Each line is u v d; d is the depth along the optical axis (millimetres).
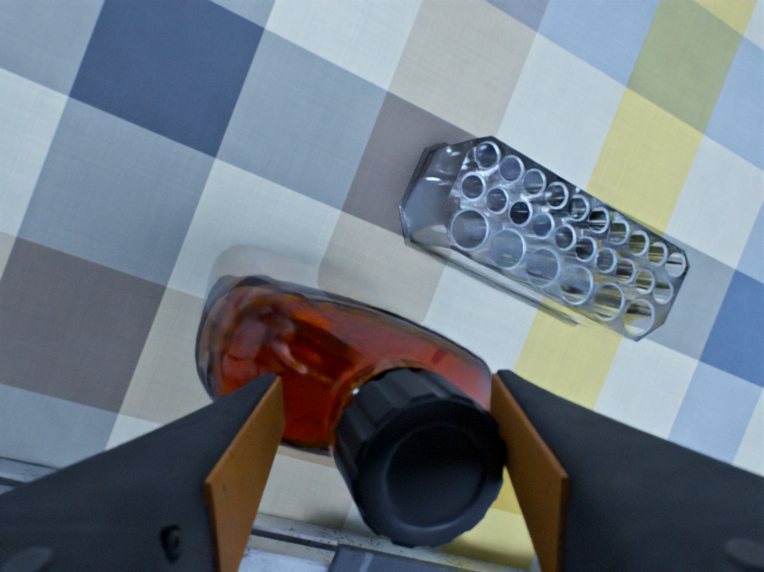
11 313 264
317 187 298
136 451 83
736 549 55
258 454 101
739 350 404
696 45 357
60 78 256
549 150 336
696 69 359
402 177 311
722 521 60
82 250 269
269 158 289
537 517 86
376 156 305
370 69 298
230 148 282
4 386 267
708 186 375
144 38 264
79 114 260
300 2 282
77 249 268
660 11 345
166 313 284
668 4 346
